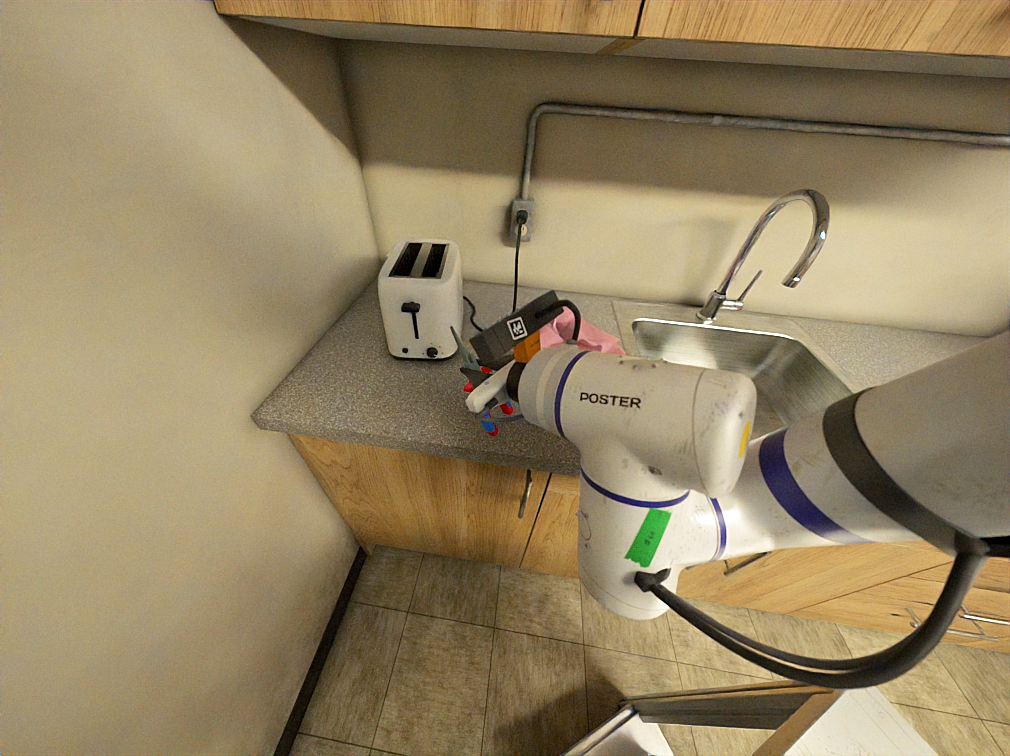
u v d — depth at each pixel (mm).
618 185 801
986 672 1064
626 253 909
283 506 719
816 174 734
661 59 645
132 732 458
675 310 948
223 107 473
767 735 934
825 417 243
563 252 932
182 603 509
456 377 695
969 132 645
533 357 349
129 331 394
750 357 933
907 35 375
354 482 812
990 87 611
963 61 422
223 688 614
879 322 942
